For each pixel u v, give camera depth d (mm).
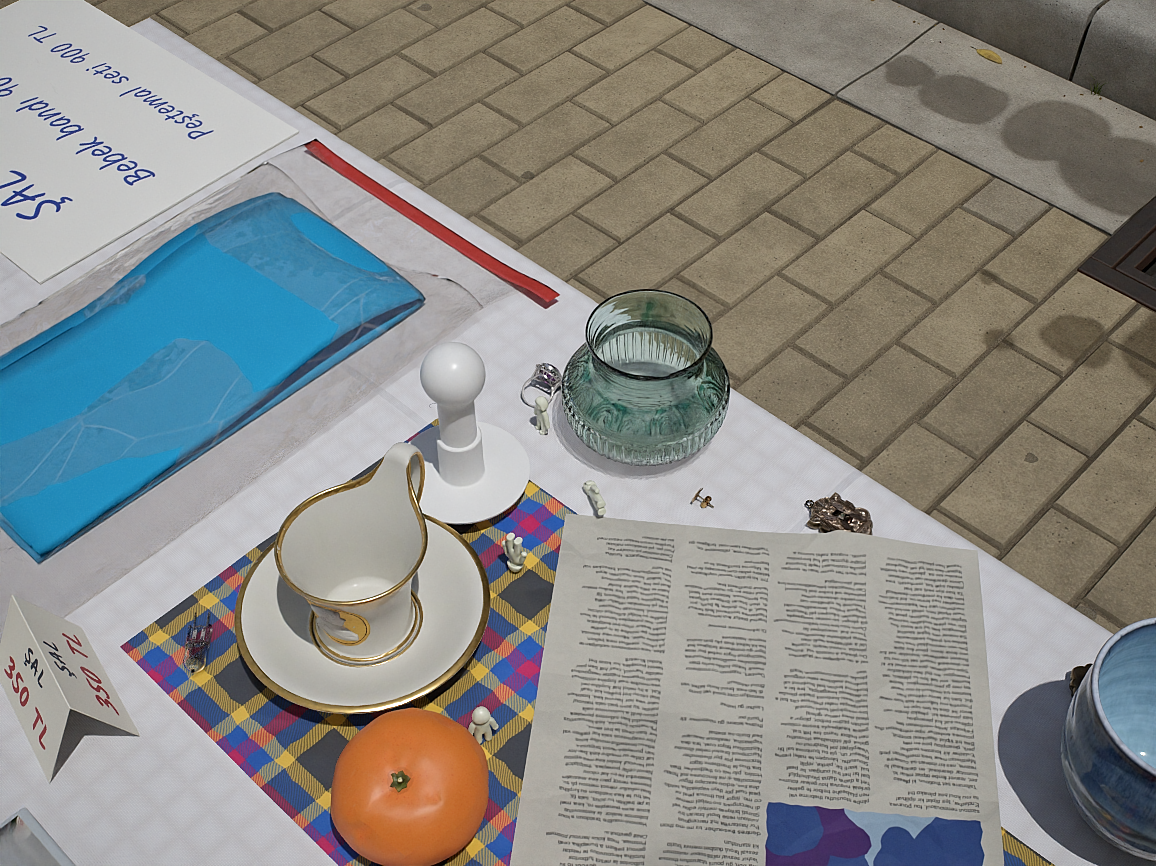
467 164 2209
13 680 694
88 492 778
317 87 2347
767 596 741
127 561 758
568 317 882
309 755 680
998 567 754
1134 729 667
